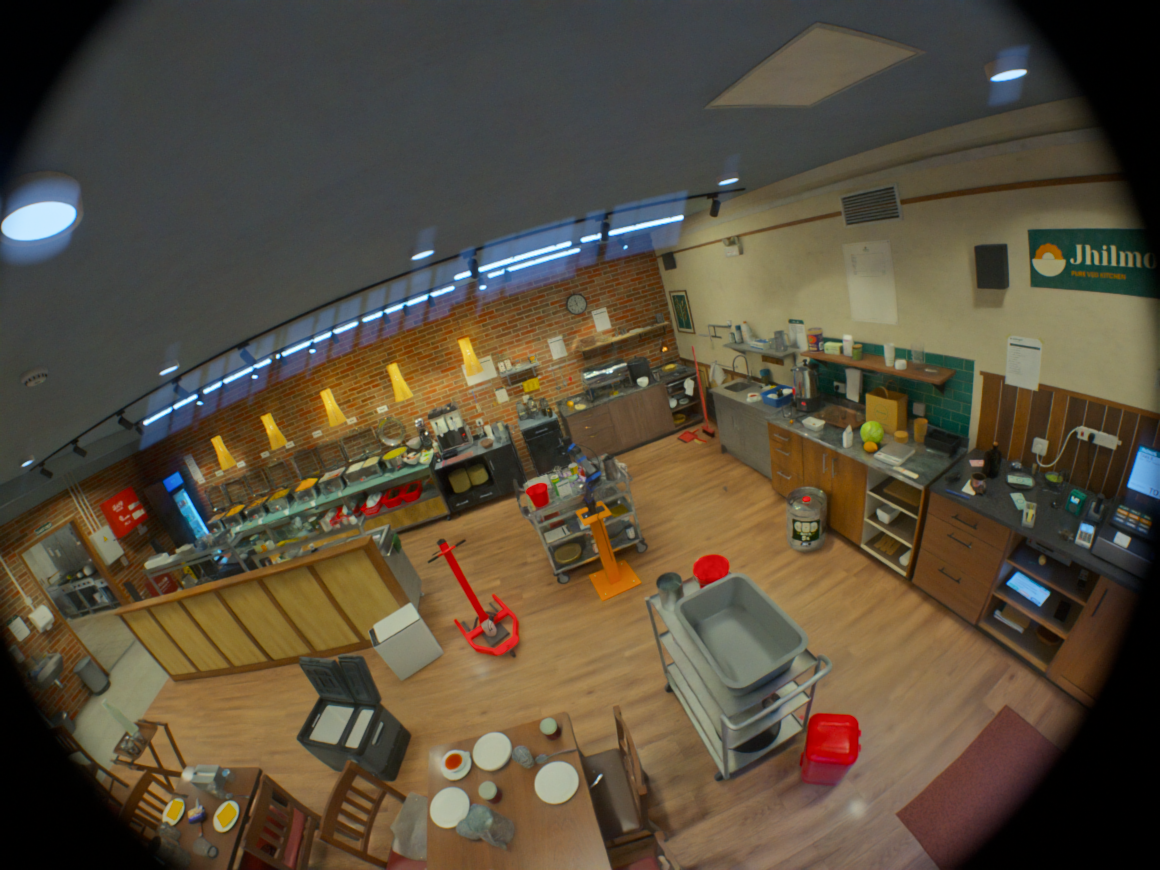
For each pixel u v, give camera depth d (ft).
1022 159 3.162
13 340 1.428
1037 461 4.349
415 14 1.188
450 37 1.436
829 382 9.922
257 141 1.583
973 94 2.602
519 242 9.472
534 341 17.643
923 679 4.587
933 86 2.555
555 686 7.577
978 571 4.591
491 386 17.730
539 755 4.156
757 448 12.424
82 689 7.117
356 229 3.955
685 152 4.773
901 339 7.093
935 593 5.646
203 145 1.339
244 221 2.425
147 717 6.937
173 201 1.612
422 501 15.994
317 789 5.468
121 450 14.262
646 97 2.755
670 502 13.170
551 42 1.715
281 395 15.675
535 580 11.357
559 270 17.083
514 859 2.827
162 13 0.546
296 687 8.546
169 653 8.483
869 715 4.568
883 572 7.196
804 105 3.311
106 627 12.344
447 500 16.270
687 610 5.227
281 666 9.432
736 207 11.073
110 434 10.374
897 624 5.875
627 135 3.655
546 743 4.339
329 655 9.667
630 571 10.518
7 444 3.098
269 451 16.092
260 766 5.909
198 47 0.779
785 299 10.618
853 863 2.558
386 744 6.010
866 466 7.222
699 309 15.863
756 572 8.933
